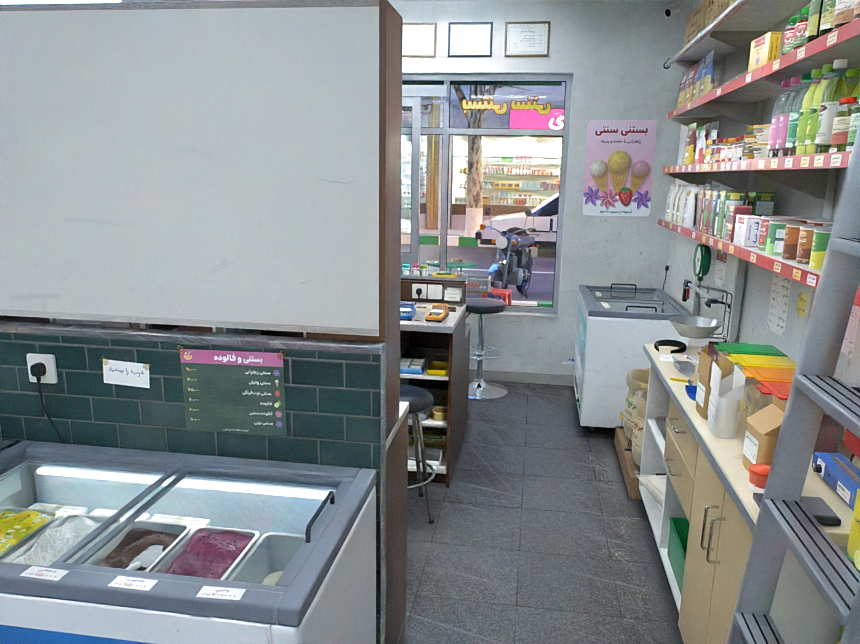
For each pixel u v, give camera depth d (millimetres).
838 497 1753
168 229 1861
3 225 1931
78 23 1771
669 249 5098
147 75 1775
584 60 4907
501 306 5002
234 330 3792
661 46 4814
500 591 2733
